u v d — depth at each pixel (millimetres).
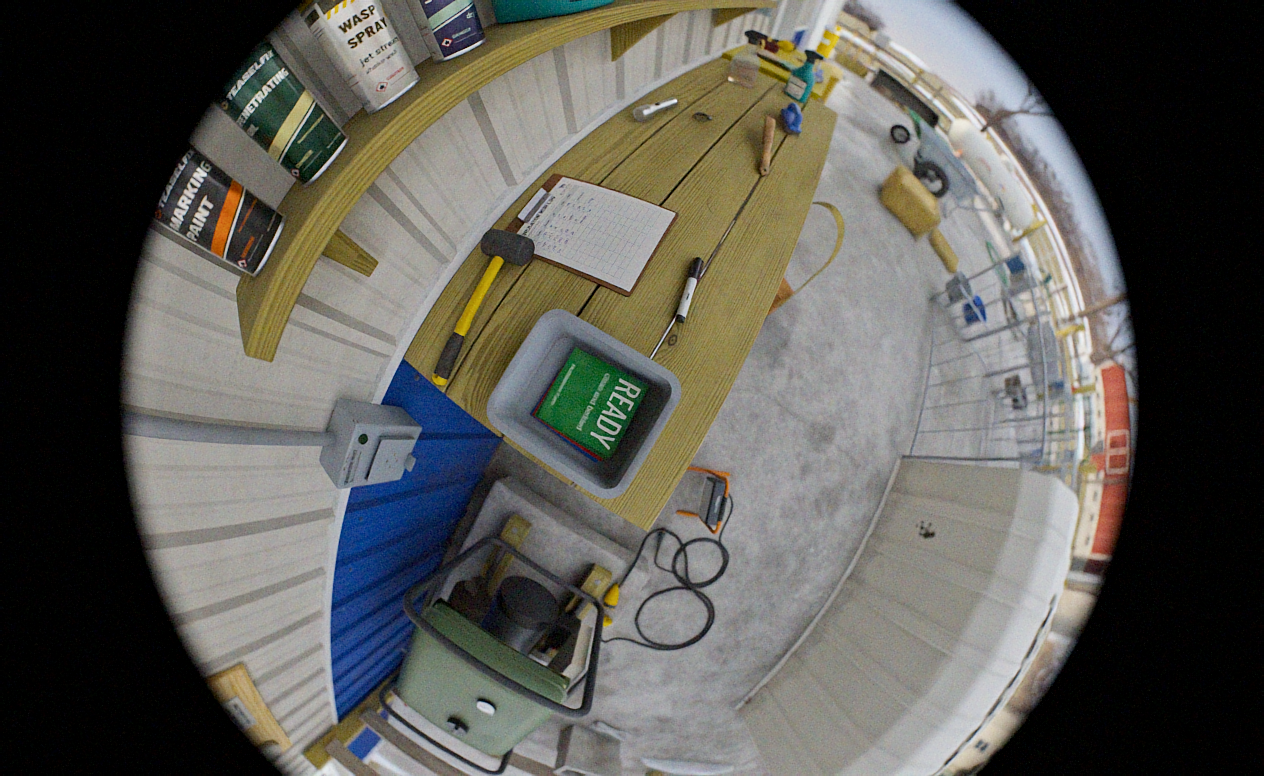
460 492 1151
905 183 1261
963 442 1351
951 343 1451
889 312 1463
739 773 982
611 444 458
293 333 236
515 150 451
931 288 1507
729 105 594
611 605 1043
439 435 797
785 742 664
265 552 207
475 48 130
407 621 1050
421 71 129
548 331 458
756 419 1378
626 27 284
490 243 462
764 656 1205
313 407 321
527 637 762
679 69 597
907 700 354
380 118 115
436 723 422
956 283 1195
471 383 485
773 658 1200
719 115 583
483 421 477
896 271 1510
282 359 227
